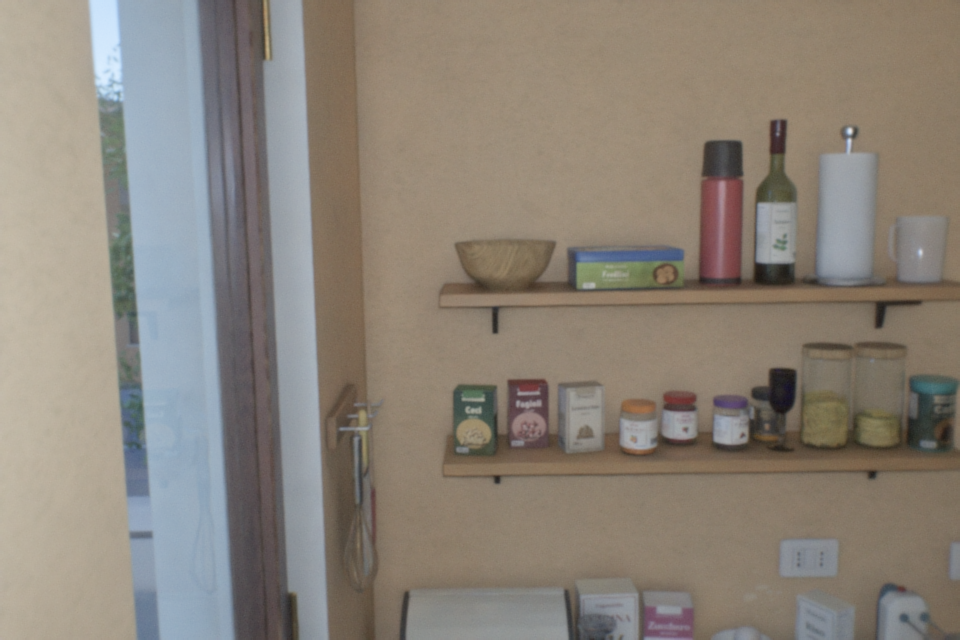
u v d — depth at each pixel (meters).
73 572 0.544
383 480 1.898
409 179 1.810
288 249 1.301
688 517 1.906
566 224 1.821
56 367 0.526
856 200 1.663
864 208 1.667
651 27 1.766
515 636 1.761
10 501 0.474
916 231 1.819
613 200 1.814
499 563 1.922
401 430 1.883
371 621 1.890
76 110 0.557
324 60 1.427
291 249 1.301
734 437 1.733
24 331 0.490
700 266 1.727
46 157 0.518
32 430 0.497
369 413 1.581
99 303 0.586
